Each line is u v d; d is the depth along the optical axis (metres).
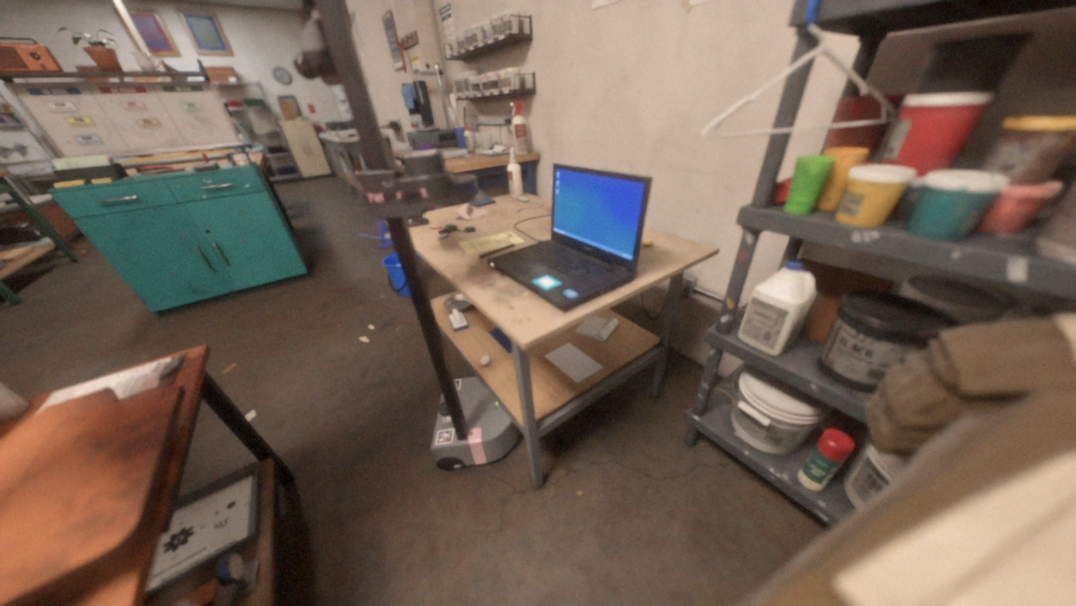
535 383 1.170
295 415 1.506
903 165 0.635
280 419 1.491
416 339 1.960
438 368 0.977
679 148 1.338
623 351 1.292
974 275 0.537
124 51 5.448
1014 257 0.500
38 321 2.396
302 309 2.341
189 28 5.716
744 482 1.141
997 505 0.266
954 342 0.461
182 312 2.397
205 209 2.222
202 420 1.510
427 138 2.542
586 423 1.385
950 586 0.232
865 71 0.798
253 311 2.354
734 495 1.106
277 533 0.962
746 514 1.054
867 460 0.852
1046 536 0.241
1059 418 0.319
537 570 0.957
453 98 2.310
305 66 0.668
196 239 2.255
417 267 0.806
